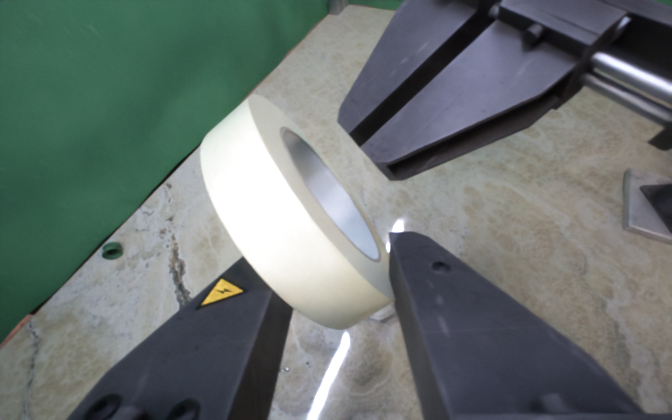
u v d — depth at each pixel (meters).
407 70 0.114
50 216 0.440
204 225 0.523
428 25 0.115
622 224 0.439
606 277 0.401
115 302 0.461
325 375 0.374
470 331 0.064
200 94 0.595
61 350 0.429
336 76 0.724
